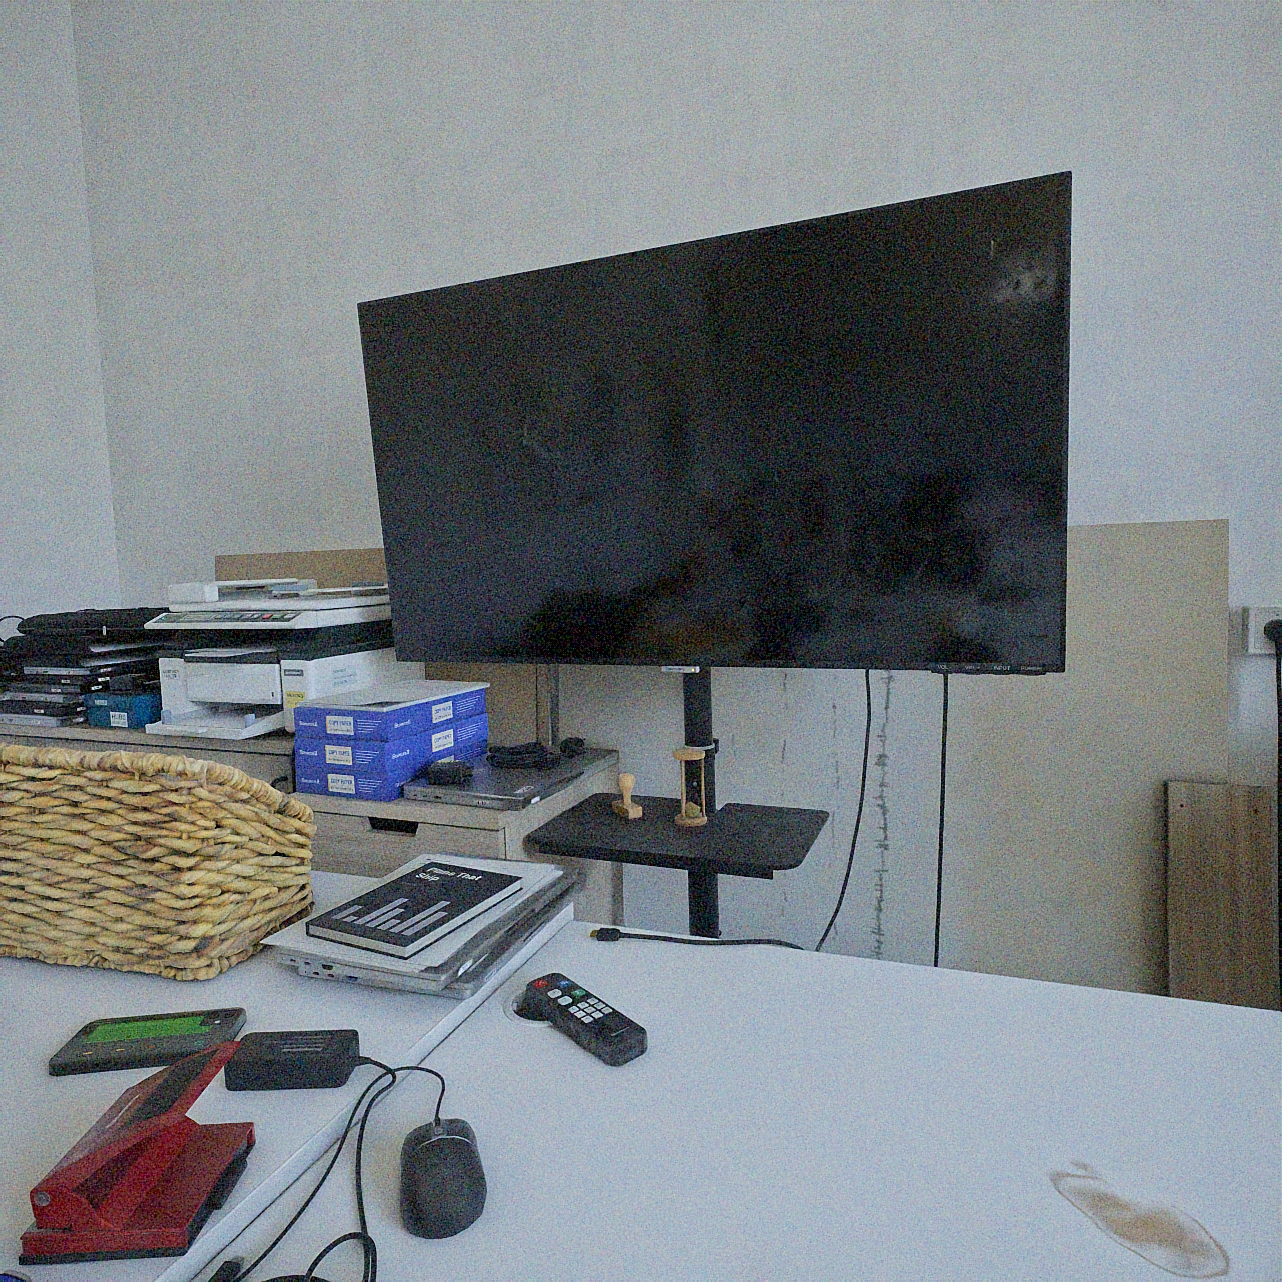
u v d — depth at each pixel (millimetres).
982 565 1225
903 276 1201
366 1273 552
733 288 1293
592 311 1384
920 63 1566
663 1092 746
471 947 916
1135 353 1477
